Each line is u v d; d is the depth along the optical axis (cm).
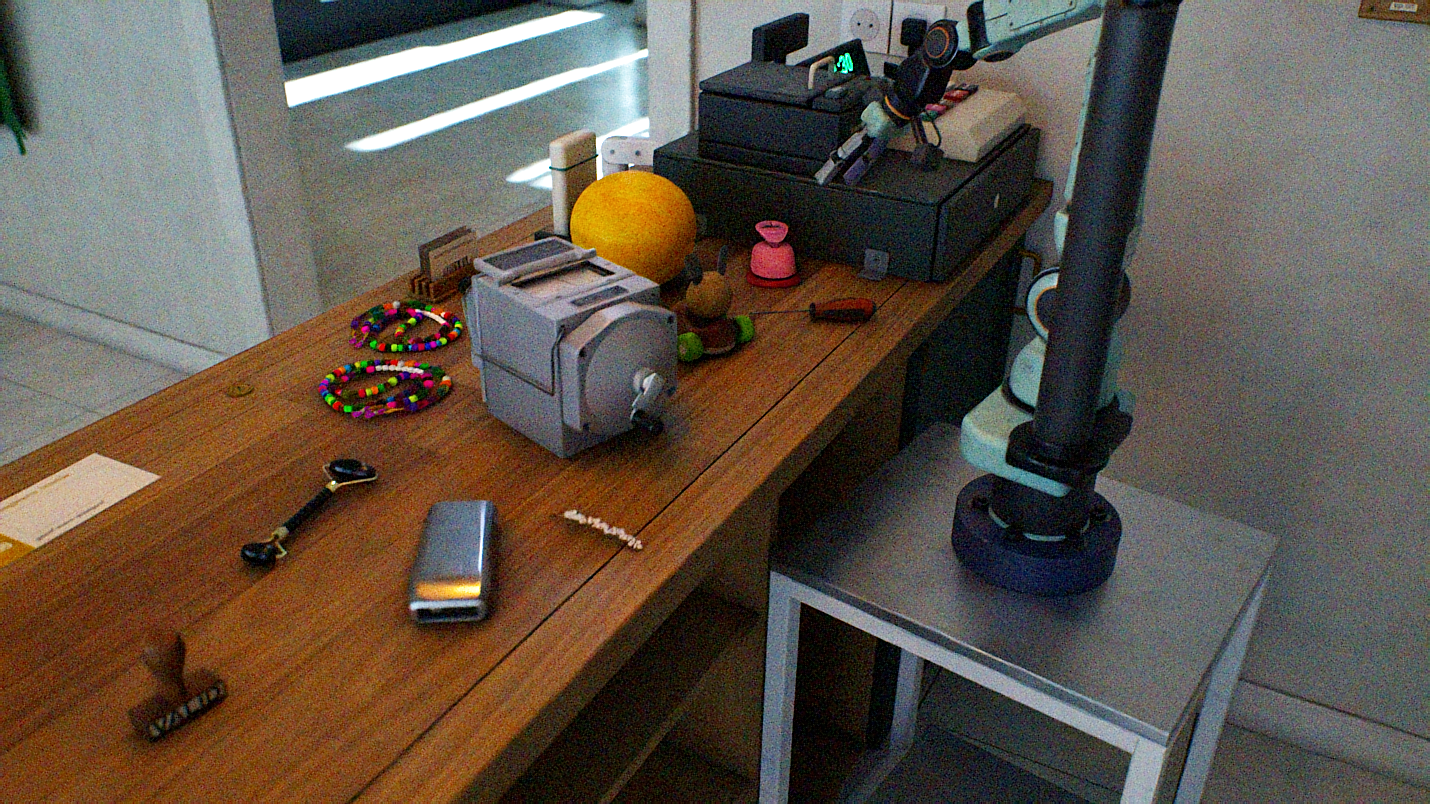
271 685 80.5
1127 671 107.8
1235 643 132.8
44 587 89.3
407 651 83.8
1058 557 115.5
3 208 326.5
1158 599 117.3
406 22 703.1
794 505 172.8
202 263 294.3
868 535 126.0
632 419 101.9
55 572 91.0
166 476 103.3
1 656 82.5
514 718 78.2
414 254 395.4
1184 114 169.7
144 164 288.5
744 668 134.5
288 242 288.3
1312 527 186.8
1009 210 166.4
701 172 154.1
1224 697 136.4
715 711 140.1
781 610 124.2
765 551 125.3
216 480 102.9
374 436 110.0
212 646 83.8
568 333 101.8
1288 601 194.1
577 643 84.9
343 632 85.5
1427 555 180.0
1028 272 191.3
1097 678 106.9
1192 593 118.3
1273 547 125.6
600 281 107.3
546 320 101.1
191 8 254.9
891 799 150.1
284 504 99.8
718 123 150.4
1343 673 194.9
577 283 109.7
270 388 117.9
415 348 125.3
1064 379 100.5
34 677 80.7
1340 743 199.2
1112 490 134.9
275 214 282.5
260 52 267.0
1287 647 197.8
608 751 110.7
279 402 115.4
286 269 289.9
